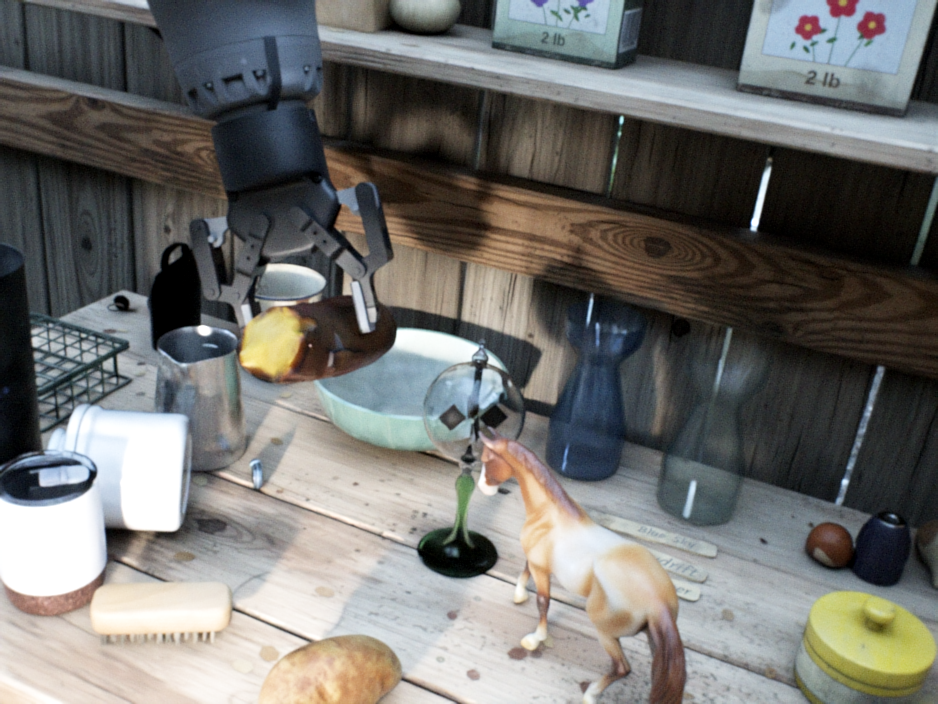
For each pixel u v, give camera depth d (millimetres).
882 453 990
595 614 669
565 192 1013
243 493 905
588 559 673
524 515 916
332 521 881
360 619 772
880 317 907
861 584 872
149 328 1185
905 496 996
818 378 990
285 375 697
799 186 932
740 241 935
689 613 815
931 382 946
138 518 802
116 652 717
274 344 702
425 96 1054
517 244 1030
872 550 863
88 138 1216
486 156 1051
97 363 1009
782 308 941
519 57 832
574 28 822
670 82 795
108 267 1331
